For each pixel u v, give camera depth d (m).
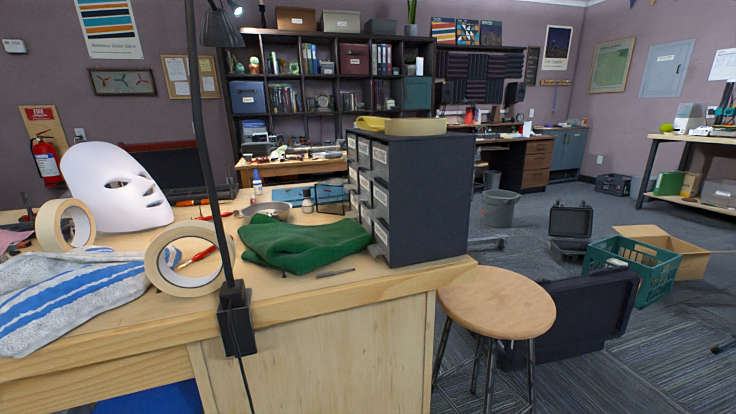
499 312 0.760
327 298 0.430
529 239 2.536
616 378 1.235
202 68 2.929
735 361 1.299
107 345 0.356
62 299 0.359
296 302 0.417
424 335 0.583
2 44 2.473
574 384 1.213
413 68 3.282
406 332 0.567
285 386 0.518
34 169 2.772
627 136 3.733
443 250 0.499
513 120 3.974
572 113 4.397
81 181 0.598
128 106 2.849
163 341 0.376
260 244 0.506
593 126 4.124
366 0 3.205
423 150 0.434
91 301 0.380
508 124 3.918
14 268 0.379
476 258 2.242
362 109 3.336
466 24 3.596
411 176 0.441
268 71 2.942
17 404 0.399
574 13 4.012
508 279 0.903
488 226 2.832
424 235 0.478
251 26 2.961
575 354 1.312
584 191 3.881
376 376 0.576
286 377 0.513
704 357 1.324
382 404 0.604
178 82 2.904
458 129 3.990
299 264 0.459
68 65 2.635
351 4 3.173
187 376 0.462
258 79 3.036
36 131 2.690
